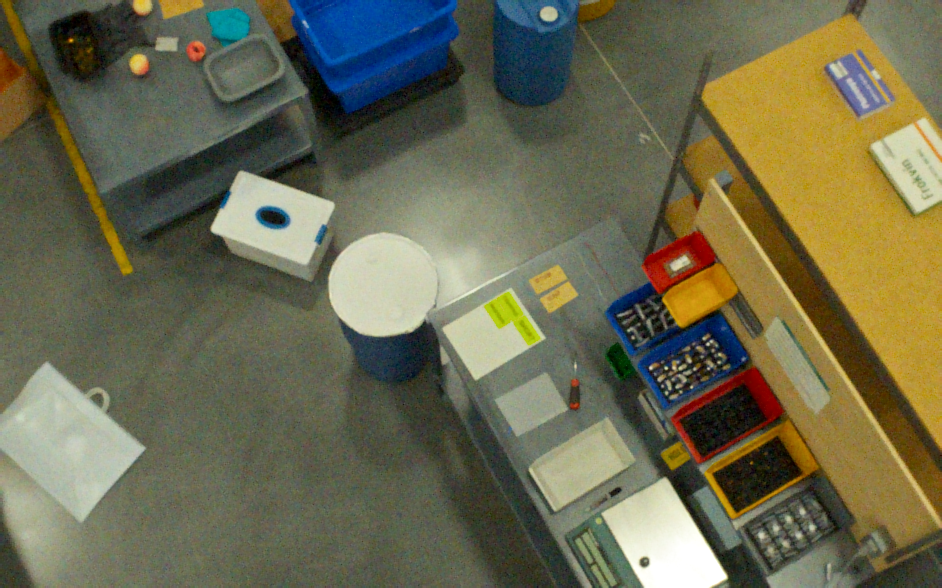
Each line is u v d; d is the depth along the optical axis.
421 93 5.459
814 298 3.956
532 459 4.071
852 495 3.558
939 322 3.479
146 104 4.881
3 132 5.501
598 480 4.039
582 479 4.041
